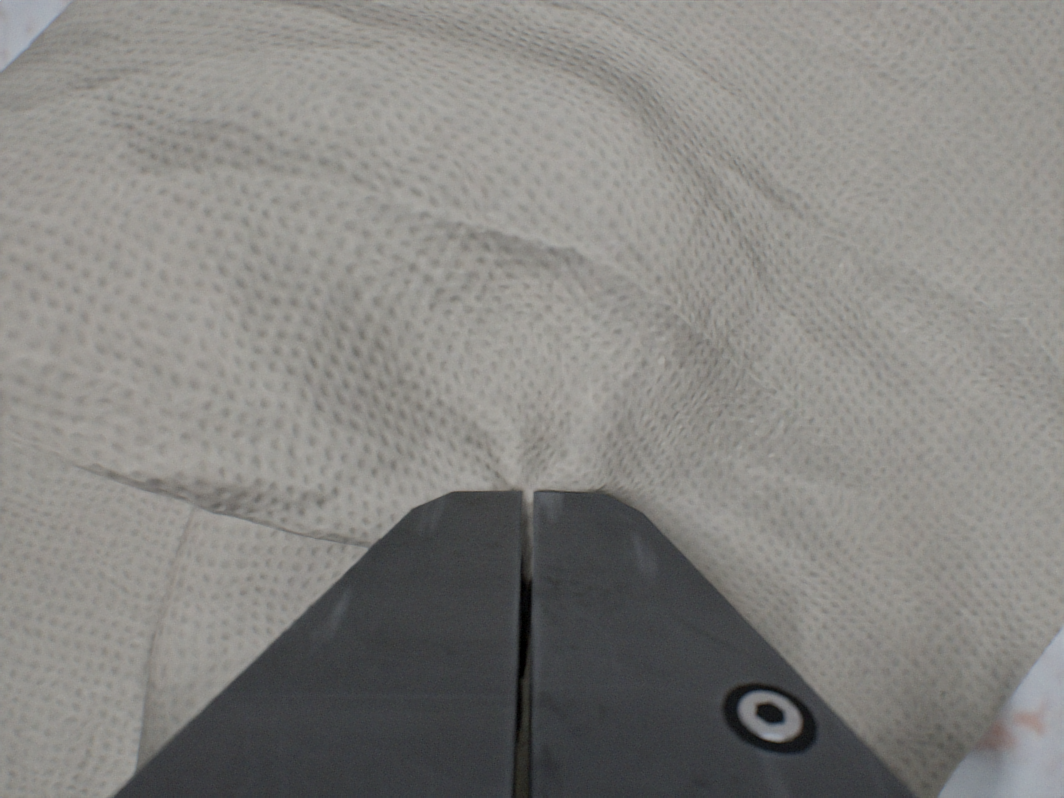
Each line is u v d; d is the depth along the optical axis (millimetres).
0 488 132
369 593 82
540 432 110
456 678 70
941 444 138
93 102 101
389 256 100
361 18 113
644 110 118
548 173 106
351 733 64
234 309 93
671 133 120
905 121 139
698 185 121
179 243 92
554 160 106
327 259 97
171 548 133
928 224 139
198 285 92
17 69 113
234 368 93
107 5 117
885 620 133
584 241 106
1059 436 139
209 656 111
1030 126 140
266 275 94
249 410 93
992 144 140
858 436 136
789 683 71
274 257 94
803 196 136
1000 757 138
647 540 94
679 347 115
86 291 90
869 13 140
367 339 101
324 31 110
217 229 93
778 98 137
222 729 64
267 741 63
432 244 102
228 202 94
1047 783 139
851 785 60
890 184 139
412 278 102
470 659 72
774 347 131
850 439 136
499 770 60
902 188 139
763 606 128
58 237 91
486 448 112
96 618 132
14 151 98
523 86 111
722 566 130
